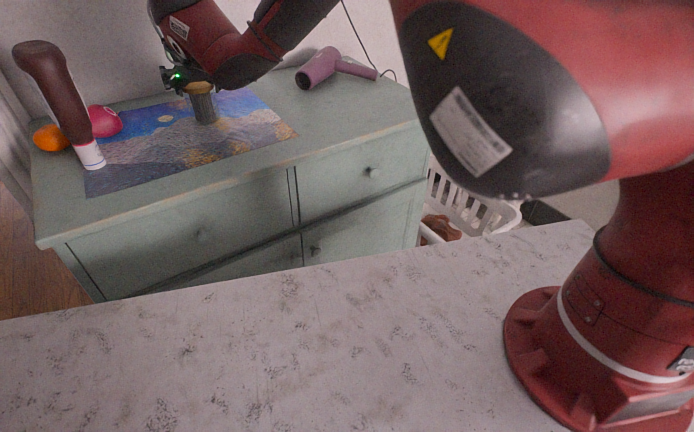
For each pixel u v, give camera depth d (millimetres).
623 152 232
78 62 912
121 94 1003
